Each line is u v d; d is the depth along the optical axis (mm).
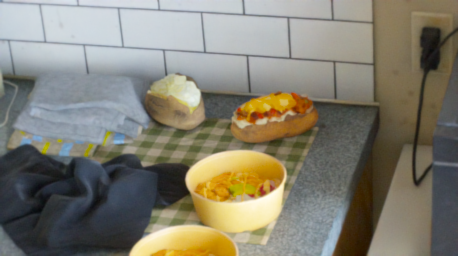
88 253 1752
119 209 1819
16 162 1971
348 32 2021
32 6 2180
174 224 1801
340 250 1922
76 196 1843
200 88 2164
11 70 2268
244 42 2090
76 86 2081
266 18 2054
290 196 1846
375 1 1986
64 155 2003
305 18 2034
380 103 2081
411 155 2066
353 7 1995
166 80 2059
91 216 1797
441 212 1654
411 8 1973
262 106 1951
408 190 1971
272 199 1759
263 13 2051
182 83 2028
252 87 2132
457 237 1667
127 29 2146
